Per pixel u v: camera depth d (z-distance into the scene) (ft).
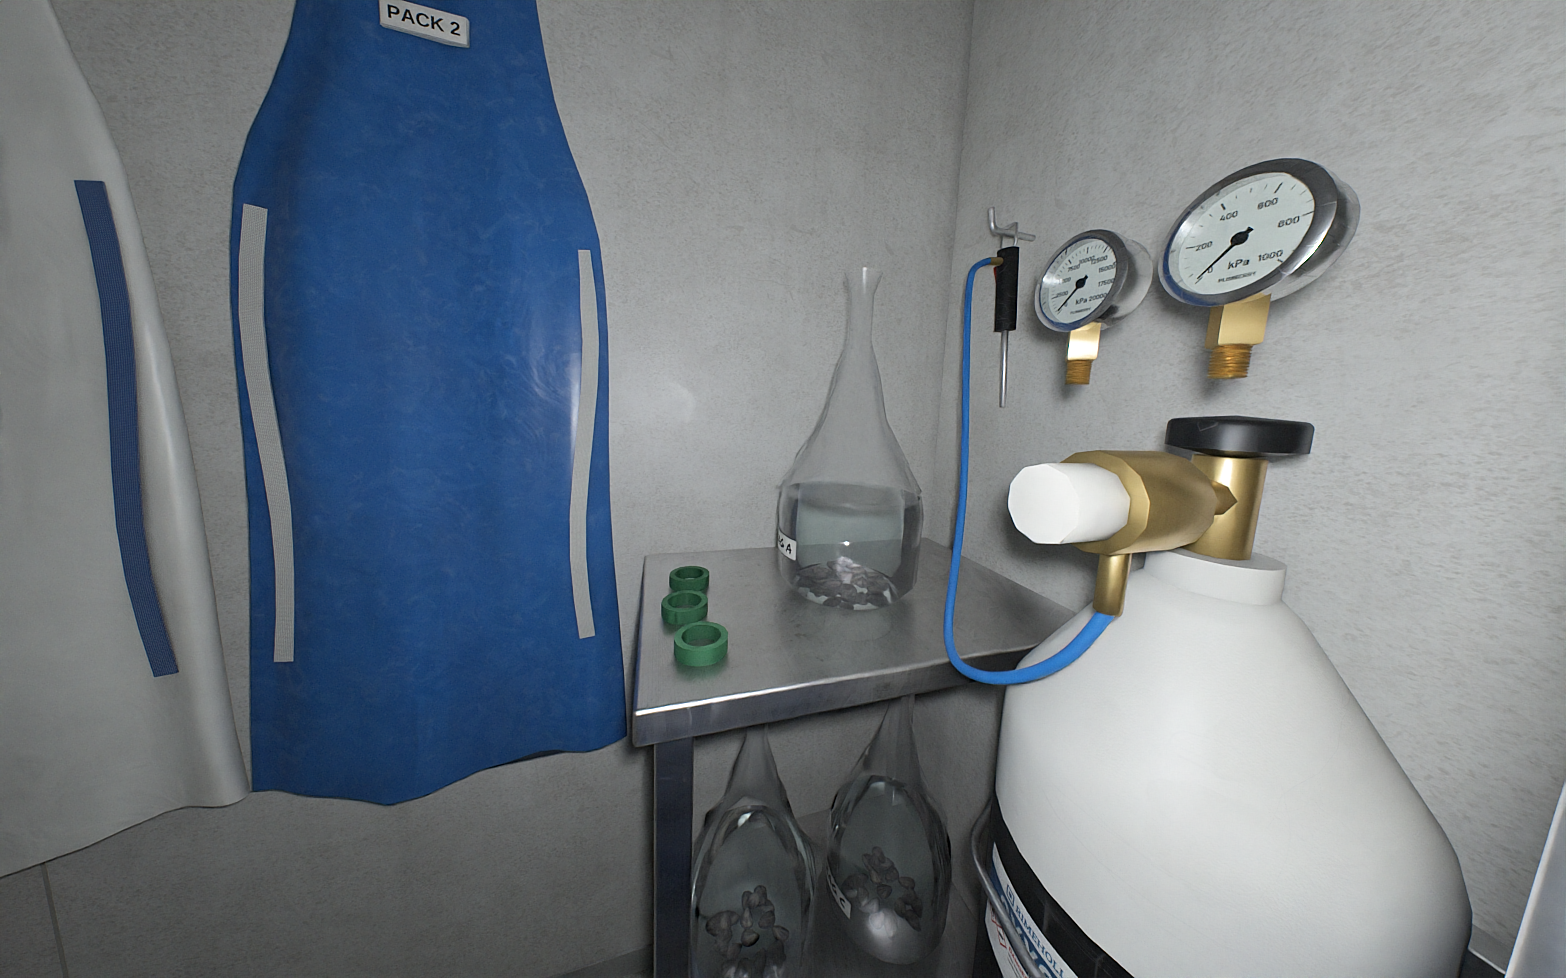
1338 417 0.984
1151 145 1.358
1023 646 1.298
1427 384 0.870
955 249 2.250
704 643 1.241
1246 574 0.751
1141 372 1.384
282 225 1.351
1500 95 0.796
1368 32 0.944
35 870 1.532
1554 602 0.746
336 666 1.509
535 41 1.536
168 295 1.441
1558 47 0.745
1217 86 1.198
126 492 1.312
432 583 1.564
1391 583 0.912
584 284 1.619
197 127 1.409
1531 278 0.767
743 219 1.964
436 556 1.562
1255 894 0.612
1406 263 0.895
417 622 1.551
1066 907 0.794
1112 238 0.730
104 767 1.370
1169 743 0.716
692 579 1.581
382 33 1.392
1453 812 0.840
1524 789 0.772
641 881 2.251
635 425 1.941
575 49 1.688
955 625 1.406
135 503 1.322
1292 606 1.054
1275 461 1.084
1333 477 0.991
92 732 1.350
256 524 1.447
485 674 1.680
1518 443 0.778
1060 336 1.663
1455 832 0.838
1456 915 0.587
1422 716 0.875
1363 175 0.950
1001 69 1.952
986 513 2.033
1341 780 0.635
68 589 1.295
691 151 1.861
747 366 2.059
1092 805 0.753
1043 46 1.740
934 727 2.408
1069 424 1.625
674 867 1.072
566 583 1.690
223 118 1.424
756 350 2.062
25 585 1.261
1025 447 1.819
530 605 1.676
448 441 1.548
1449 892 0.594
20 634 1.268
